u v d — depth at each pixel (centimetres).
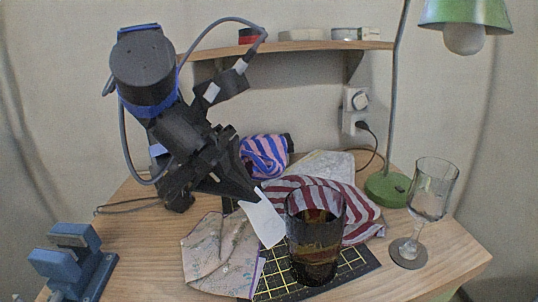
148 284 26.9
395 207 39.5
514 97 56.2
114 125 56.6
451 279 23.2
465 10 16.4
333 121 64.8
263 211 26.6
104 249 32.4
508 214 60.5
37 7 38.0
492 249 66.6
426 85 63.8
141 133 58.8
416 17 54.8
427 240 30.9
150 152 37.4
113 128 56.9
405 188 42.0
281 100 60.6
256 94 59.1
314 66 58.0
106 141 58.0
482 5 15.2
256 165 47.7
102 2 43.0
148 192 51.0
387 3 52.7
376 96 63.3
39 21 39.9
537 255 44.2
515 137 57.7
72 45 45.5
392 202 39.6
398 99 64.6
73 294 19.8
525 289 45.7
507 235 59.8
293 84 59.2
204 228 37.8
